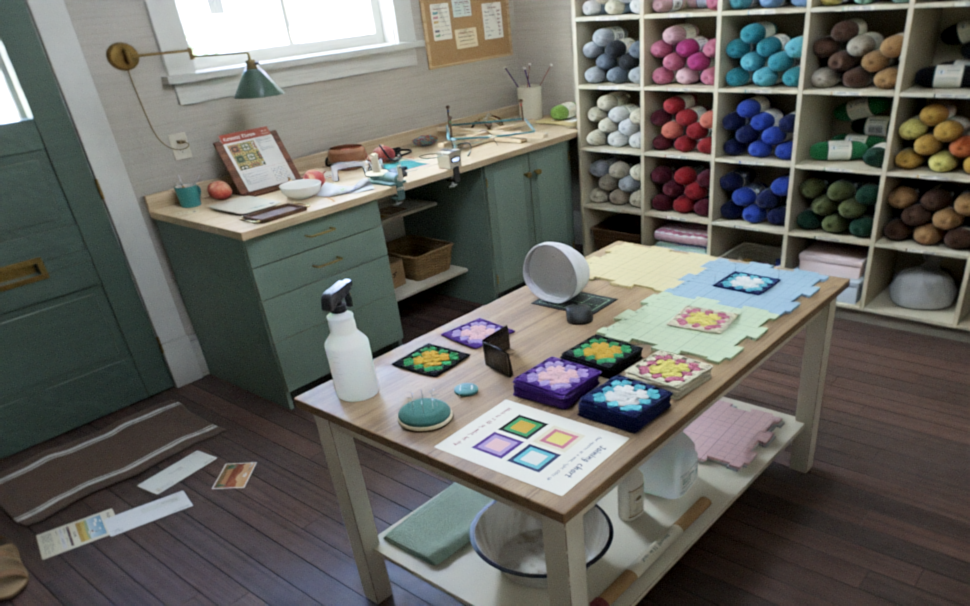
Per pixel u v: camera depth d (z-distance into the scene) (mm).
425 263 3584
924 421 2571
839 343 3128
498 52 4063
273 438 2788
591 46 3488
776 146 3264
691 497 2001
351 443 1753
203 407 3042
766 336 1781
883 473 2333
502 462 1395
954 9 2836
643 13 3229
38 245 2667
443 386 1678
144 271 2971
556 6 3903
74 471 2675
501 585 1763
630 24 3664
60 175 2655
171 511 2428
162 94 2851
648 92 3426
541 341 1848
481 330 1917
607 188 3790
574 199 4410
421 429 1507
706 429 2256
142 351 3059
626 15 3296
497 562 1817
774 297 1960
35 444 2853
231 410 3003
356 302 3035
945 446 2434
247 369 3045
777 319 1860
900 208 2995
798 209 3294
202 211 2839
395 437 1503
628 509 1909
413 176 3101
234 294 2810
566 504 1272
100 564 2224
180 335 3160
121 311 2950
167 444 2790
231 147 2985
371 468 2565
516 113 4262
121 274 2909
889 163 2913
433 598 2000
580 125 3694
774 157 3263
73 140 2654
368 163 3148
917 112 2995
